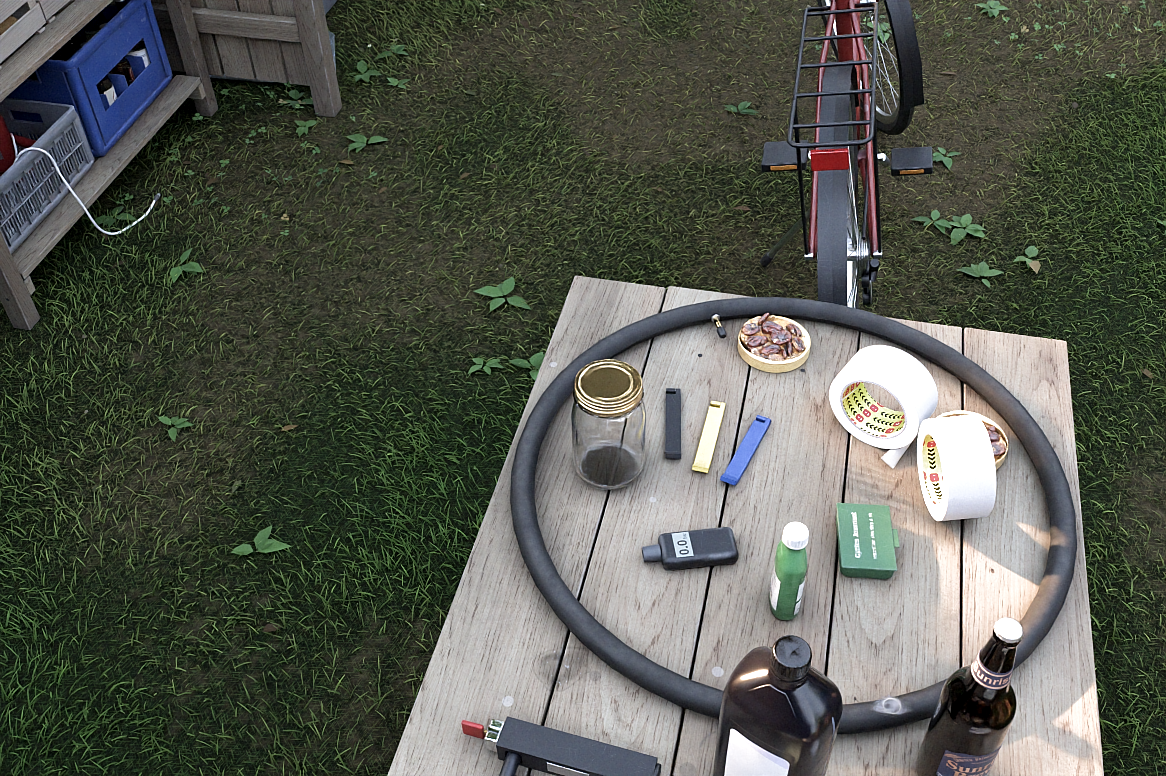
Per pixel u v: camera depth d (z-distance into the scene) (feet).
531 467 4.280
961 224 9.481
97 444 7.960
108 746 6.357
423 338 8.666
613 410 3.979
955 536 4.113
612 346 4.734
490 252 9.384
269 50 10.662
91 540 7.371
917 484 4.286
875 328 4.803
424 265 9.248
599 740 3.580
